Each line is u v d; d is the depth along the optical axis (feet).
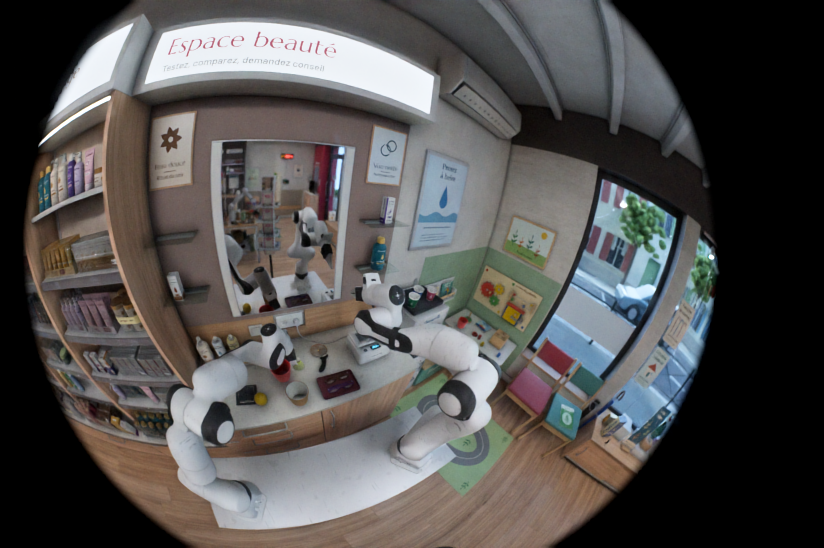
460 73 2.390
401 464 1.867
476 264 6.490
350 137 2.609
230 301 2.570
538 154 4.307
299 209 2.654
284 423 2.152
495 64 2.799
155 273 1.622
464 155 4.054
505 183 5.542
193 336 2.422
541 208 4.603
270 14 1.148
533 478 1.707
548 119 3.630
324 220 2.920
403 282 4.658
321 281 3.327
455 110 3.394
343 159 2.672
